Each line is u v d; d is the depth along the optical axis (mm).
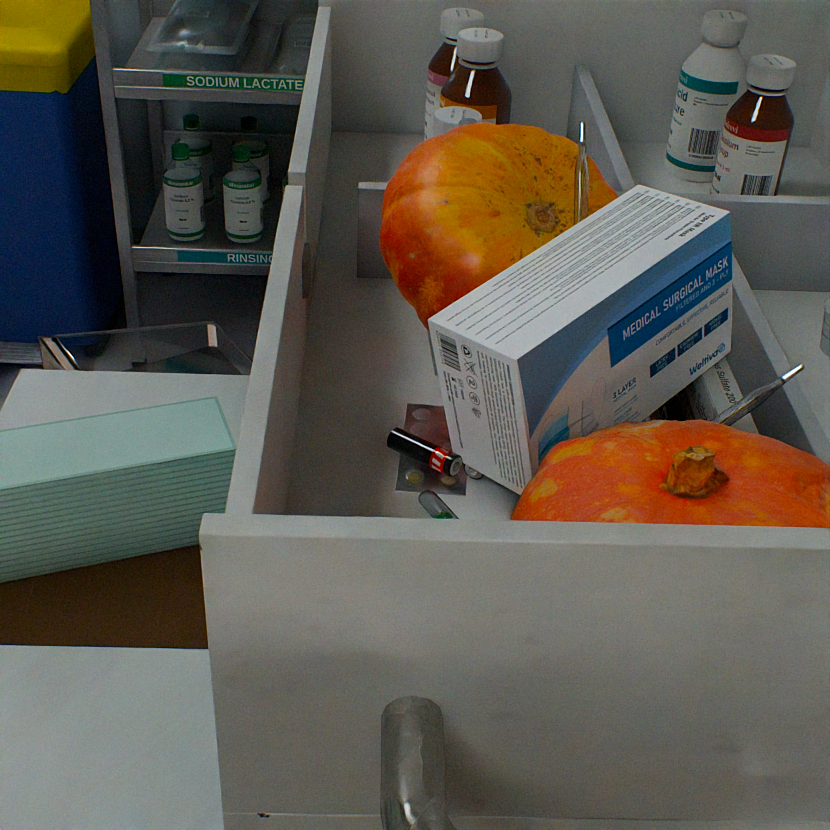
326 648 450
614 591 434
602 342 644
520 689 465
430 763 441
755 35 1103
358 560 424
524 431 630
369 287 896
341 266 922
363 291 891
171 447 1035
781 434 713
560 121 1149
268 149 2384
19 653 970
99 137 2265
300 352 768
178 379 1313
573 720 476
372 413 759
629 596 436
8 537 1008
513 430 638
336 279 904
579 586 433
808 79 1128
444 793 439
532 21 1092
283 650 450
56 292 2279
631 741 484
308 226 818
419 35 1098
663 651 453
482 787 500
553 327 618
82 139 2148
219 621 441
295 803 504
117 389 1291
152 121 2467
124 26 2384
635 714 474
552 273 661
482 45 938
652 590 434
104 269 2366
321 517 425
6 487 980
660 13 1089
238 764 489
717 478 540
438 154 762
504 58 1112
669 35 1101
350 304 874
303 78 2025
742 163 983
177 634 995
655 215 694
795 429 690
